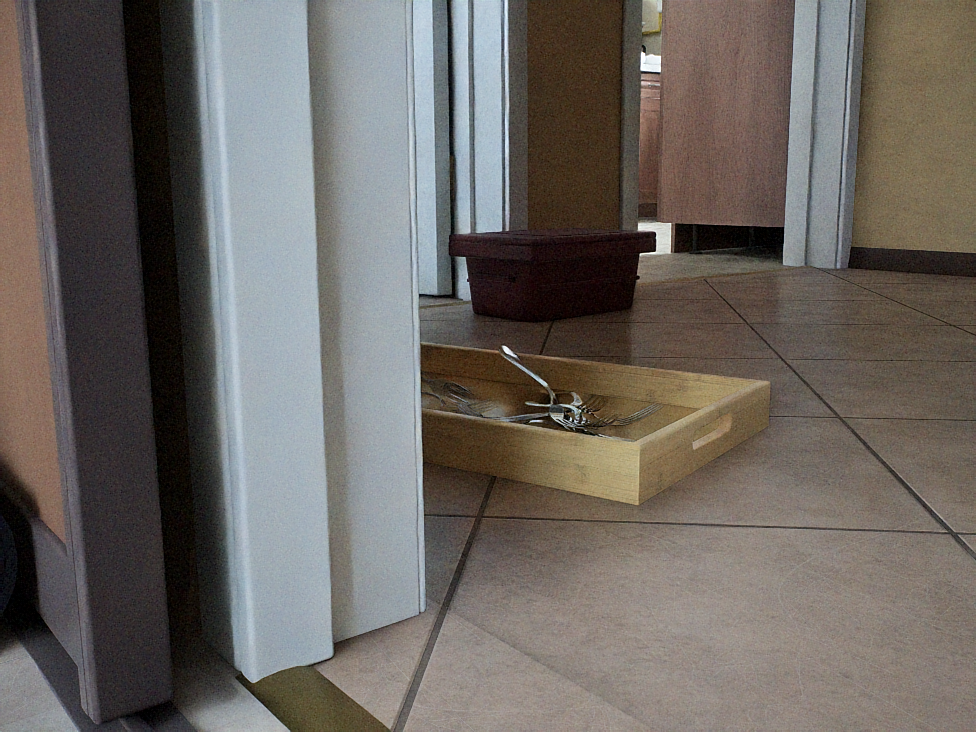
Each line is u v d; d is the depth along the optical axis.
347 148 0.481
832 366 1.265
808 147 2.618
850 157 2.564
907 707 0.451
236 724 0.442
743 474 0.808
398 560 0.537
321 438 0.478
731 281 2.319
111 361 0.400
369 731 0.429
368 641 0.520
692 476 0.803
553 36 1.898
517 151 1.867
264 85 0.434
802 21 2.600
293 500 0.473
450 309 1.860
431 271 2.015
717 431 0.872
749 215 2.940
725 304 1.897
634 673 0.484
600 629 0.532
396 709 0.453
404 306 0.515
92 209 0.387
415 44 1.958
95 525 0.405
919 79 2.427
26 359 0.498
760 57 2.842
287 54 0.439
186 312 0.481
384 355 0.512
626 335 1.532
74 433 0.395
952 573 0.602
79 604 0.413
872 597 0.569
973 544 0.649
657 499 0.747
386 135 0.494
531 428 0.782
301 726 0.436
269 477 0.463
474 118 1.913
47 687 0.476
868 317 1.704
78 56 0.375
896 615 0.545
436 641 0.520
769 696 0.461
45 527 0.504
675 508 0.726
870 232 2.582
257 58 0.430
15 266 0.492
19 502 0.544
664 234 4.308
